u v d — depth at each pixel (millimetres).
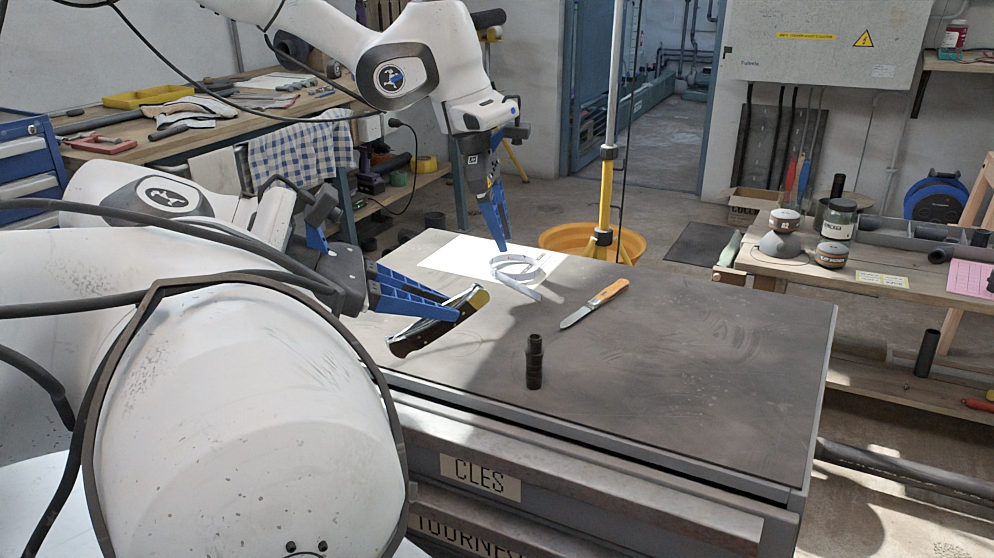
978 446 2122
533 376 839
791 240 2062
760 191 3757
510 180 4413
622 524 790
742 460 735
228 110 2168
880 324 2771
